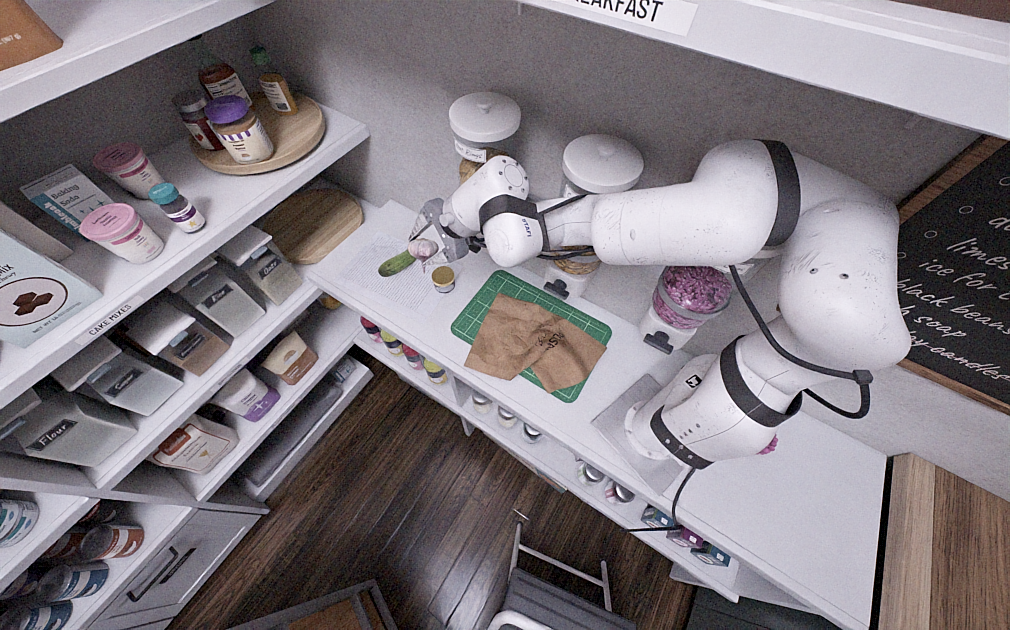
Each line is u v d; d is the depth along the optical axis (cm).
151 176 83.5
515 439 123.5
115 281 73.7
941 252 49.1
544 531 147.6
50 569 95.7
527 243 51.0
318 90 102.0
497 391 89.0
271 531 147.2
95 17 58.8
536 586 101.2
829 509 76.4
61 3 61.4
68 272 66.9
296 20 87.1
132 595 107.2
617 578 139.8
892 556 69.9
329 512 150.7
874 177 48.4
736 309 76.3
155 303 110.7
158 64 87.2
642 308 92.2
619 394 88.7
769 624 93.3
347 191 135.8
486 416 127.4
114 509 109.6
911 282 53.7
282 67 103.6
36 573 101.3
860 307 30.7
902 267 52.9
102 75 55.3
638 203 39.6
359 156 114.7
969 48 18.2
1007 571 67.0
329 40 85.8
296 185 91.2
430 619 133.4
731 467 80.5
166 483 110.0
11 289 61.0
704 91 52.0
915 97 20.2
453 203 57.8
